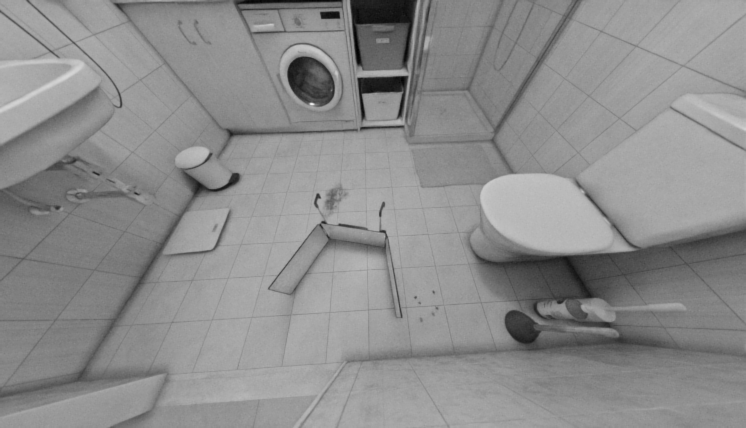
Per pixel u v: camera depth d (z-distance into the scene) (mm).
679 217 554
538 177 801
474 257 1061
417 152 1556
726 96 525
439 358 759
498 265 1035
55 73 618
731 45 548
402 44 1253
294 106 1506
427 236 1135
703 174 509
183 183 1257
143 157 1044
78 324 791
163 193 1134
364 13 1422
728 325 575
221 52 1161
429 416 339
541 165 1184
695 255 628
